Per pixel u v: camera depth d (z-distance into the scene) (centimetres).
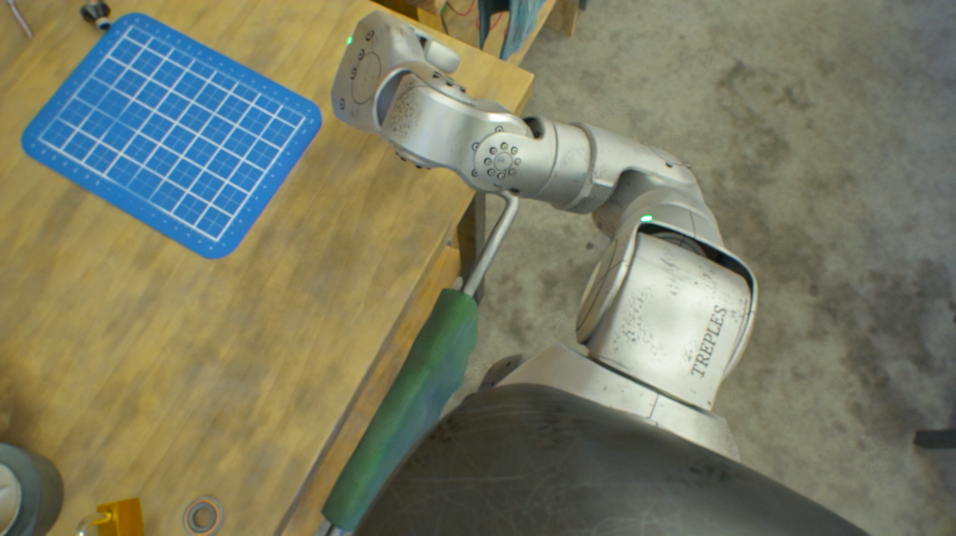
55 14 63.2
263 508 50.7
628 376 30.4
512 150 42.2
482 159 42.1
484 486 11.0
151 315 55.0
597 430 12.0
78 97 60.4
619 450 11.5
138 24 62.6
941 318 144.3
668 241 37.2
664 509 10.4
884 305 145.1
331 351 54.1
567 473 10.9
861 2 167.1
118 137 59.3
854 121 157.7
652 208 38.2
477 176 43.3
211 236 56.6
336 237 56.8
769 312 144.7
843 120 157.8
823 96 159.6
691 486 10.9
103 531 47.1
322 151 59.1
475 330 67.2
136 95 60.5
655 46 163.7
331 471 111.4
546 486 10.7
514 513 10.5
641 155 46.6
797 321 144.2
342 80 48.4
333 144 59.3
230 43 62.3
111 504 47.6
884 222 150.5
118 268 56.1
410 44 45.5
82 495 51.0
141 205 57.5
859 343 142.8
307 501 110.1
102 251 56.5
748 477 12.0
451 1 132.1
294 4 63.5
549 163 43.7
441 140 40.2
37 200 57.9
